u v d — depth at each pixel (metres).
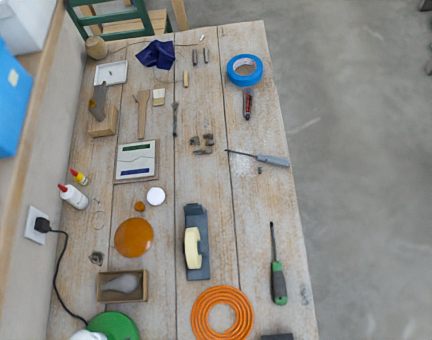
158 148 1.038
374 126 1.991
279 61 2.307
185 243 0.784
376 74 2.157
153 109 1.117
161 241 0.915
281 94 2.181
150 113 1.111
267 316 0.797
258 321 0.795
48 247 0.910
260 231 0.892
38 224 0.840
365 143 1.950
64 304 0.871
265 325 0.789
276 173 0.958
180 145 1.041
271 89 1.090
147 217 0.951
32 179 0.874
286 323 0.784
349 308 1.579
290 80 2.222
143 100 1.132
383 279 1.613
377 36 2.302
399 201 1.772
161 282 0.866
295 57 2.305
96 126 1.068
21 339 0.748
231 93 1.103
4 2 0.481
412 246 1.661
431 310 1.518
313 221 1.792
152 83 1.169
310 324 0.776
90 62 1.262
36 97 0.535
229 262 0.867
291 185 0.936
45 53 0.573
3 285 0.414
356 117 2.034
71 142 1.109
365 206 1.787
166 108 1.111
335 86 2.155
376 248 1.684
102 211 0.978
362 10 2.434
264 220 0.903
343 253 1.697
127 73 1.207
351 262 1.672
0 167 0.473
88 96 1.185
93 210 0.983
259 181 0.954
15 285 0.756
